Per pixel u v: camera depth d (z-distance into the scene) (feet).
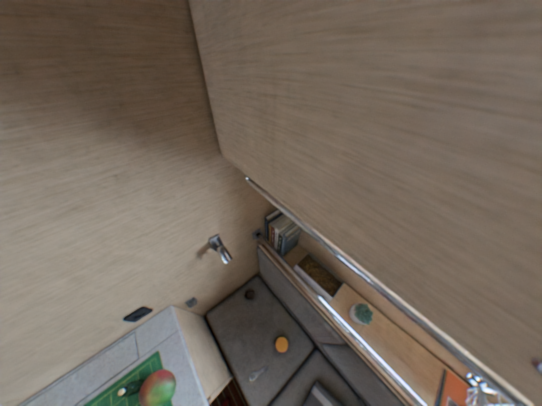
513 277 0.268
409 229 0.414
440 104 0.259
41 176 0.719
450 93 0.242
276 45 0.469
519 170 0.215
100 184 0.927
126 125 0.862
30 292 0.936
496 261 0.282
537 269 0.236
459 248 0.331
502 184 0.237
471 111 0.232
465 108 0.236
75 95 0.659
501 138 0.217
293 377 2.536
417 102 0.285
